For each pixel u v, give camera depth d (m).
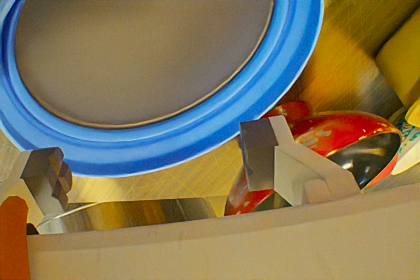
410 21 0.291
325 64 0.302
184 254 0.070
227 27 0.215
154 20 0.187
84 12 0.166
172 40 0.203
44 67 0.181
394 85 0.306
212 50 0.226
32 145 0.192
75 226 0.523
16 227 0.068
